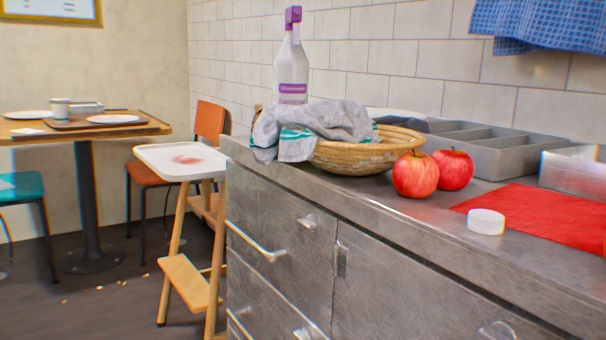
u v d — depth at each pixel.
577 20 0.816
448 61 1.163
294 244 0.853
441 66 1.184
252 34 2.063
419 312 0.593
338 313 0.753
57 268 2.227
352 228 0.696
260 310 1.016
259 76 2.049
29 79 2.381
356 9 1.442
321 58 1.631
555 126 0.951
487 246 0.488
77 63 2.490
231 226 0.994
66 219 2.641
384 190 0.697
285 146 0.749
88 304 1.928
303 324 0.857
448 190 0.699
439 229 0.531
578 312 0.402
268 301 0.976
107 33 2.541
